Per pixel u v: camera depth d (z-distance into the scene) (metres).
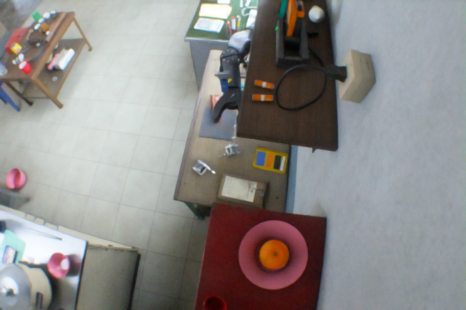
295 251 0.524
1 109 2.250
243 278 0.519
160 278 1.684
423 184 0.244
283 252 0.493
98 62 2.412
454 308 0.149
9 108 2.248
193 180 1.160
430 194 0.228
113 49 2.473
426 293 0.194
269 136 0.573
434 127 0.233
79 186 1.929
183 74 2.315
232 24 1.433
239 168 1.179
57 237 0.992
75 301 0.898
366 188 0.394
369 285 0.314
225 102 0.826
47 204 1.868
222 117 1.271
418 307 0.198
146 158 2.015
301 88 0.621
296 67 0.451
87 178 1.954
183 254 1.749
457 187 0.186
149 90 2.256
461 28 0.178
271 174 1.168
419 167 0.256
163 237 1.792
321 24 0.716
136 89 2.264
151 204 1.881
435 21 0.222
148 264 1.719
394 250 0.277
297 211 0.878
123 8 2.748
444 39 0.209
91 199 1.891
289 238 0.534
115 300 1.327
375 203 0.354
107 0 2.845
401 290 0.238
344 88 0.444
